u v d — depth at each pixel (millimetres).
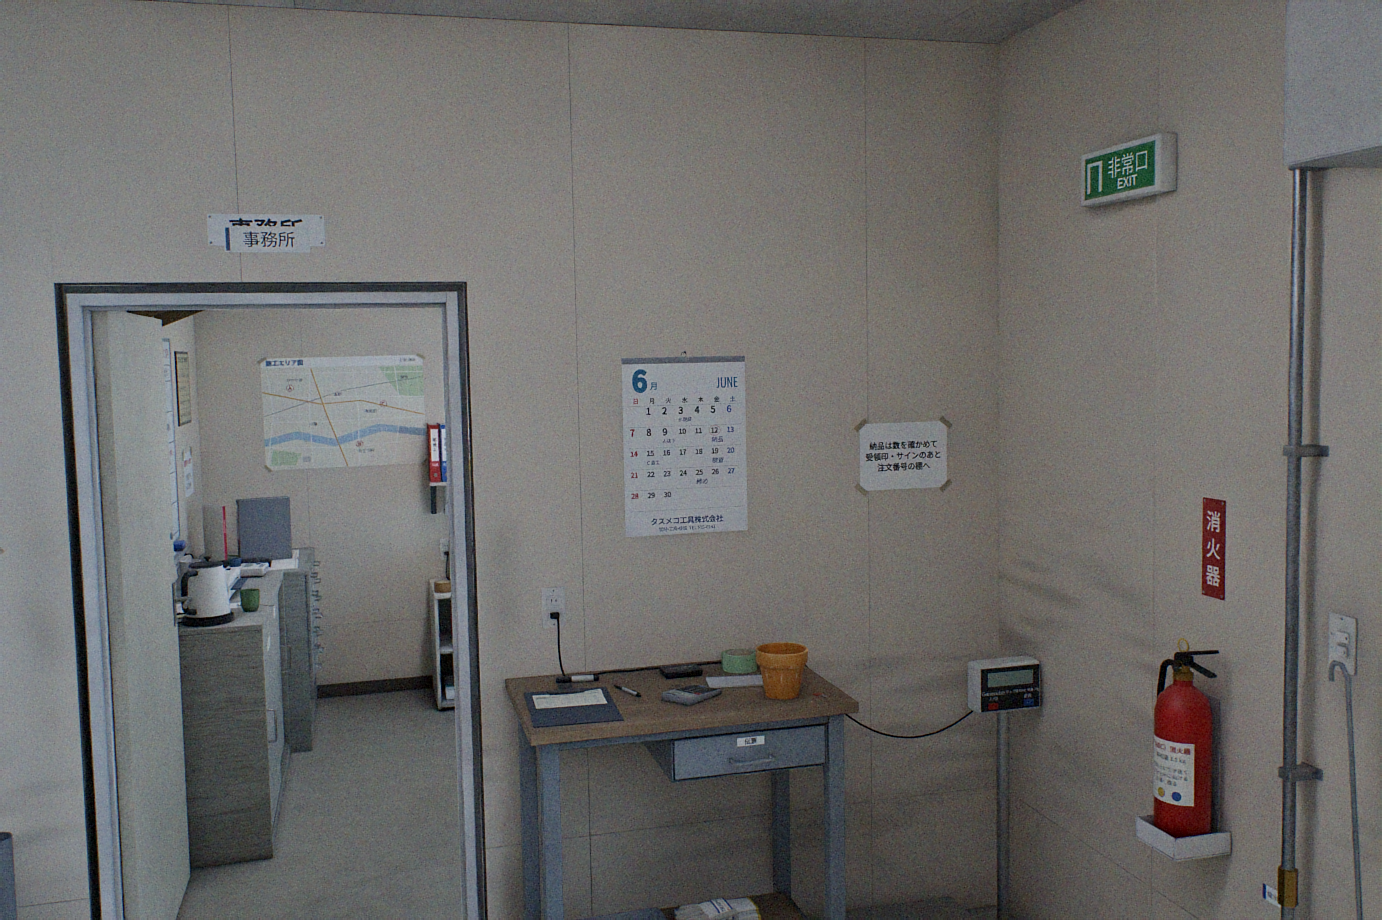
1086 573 3440
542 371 3498
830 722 3240
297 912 4051
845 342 3731
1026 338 3700
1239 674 2852
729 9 3352
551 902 3076
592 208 3503
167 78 3194
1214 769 2944
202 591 4415
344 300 3337
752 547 3699
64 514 3201
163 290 3316
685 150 3562
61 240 3156
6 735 3202
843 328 3726
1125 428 3238
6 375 3144
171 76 3196
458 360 3427
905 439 3803
